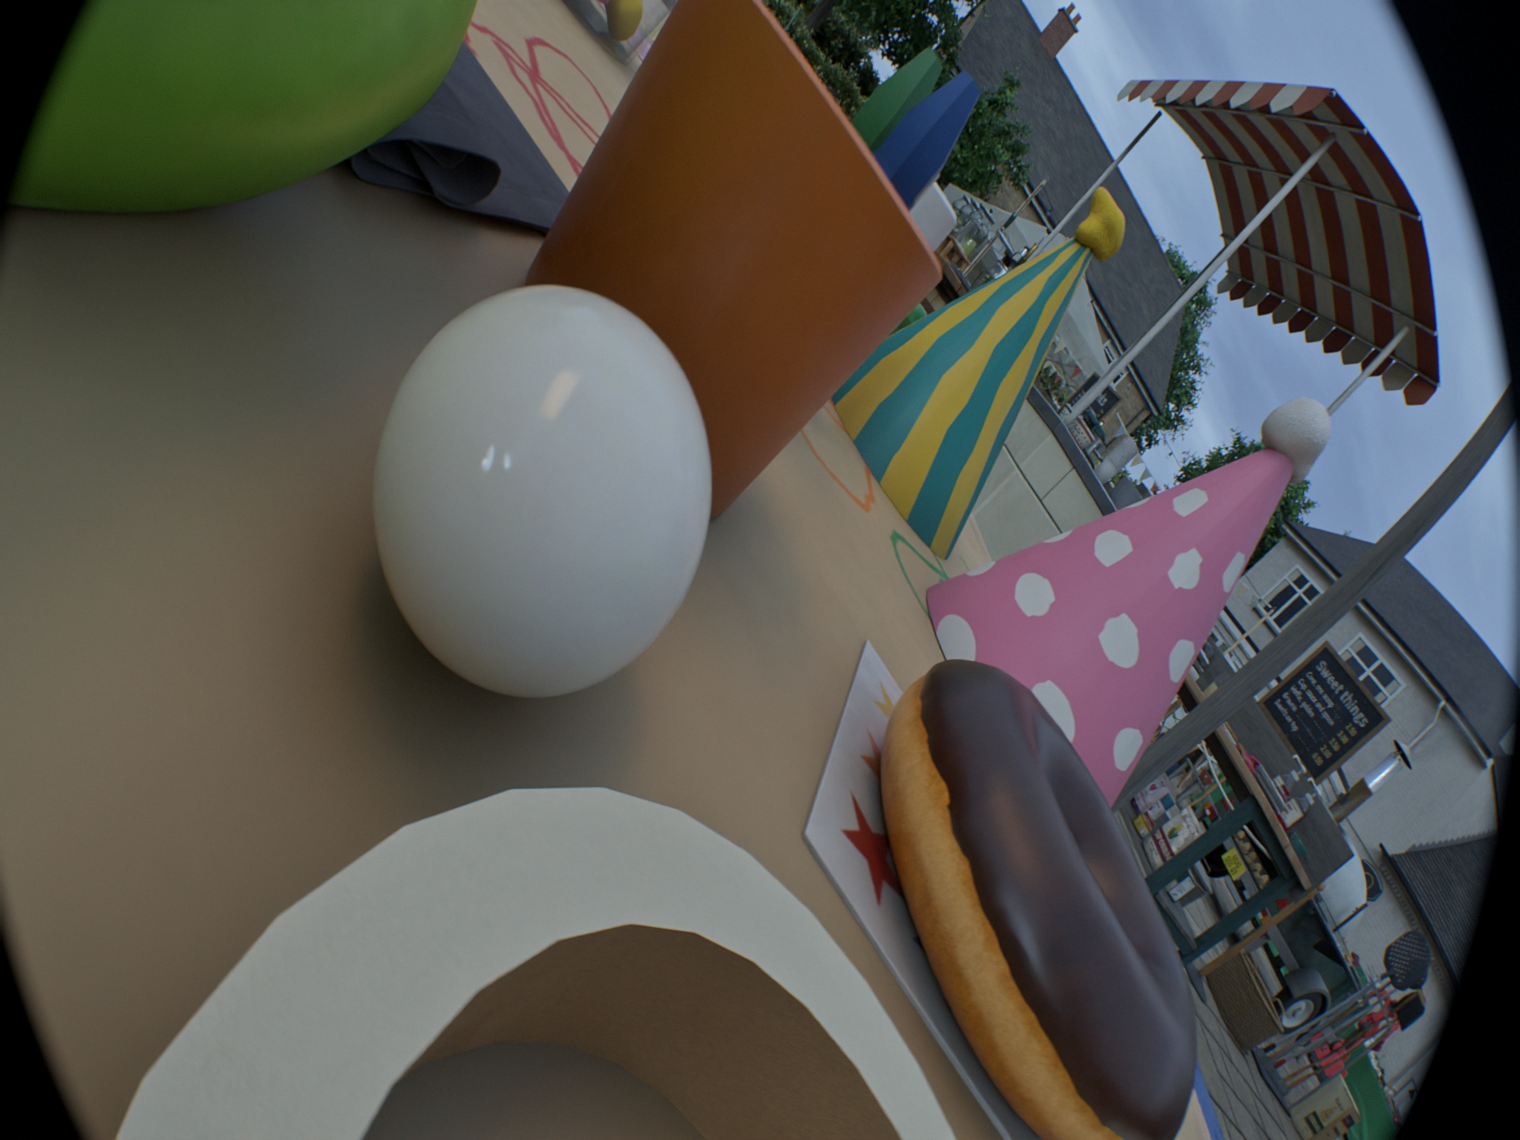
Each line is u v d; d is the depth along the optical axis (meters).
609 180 0.145
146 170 0.078
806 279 0.138
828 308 0.143
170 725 0.062
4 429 0.059
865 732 0.189
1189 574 0.276
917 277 0.147
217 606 0.071
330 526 0.089
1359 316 2.284
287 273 0.106
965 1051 0.142
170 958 0.052
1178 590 0.277
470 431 0.069
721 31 0.128
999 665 0.290
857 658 0.218
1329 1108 4.692
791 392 0.155
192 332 0.086
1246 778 2.767
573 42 0.380
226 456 0.081
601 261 0.145
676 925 0.067
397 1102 0.061
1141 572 0.281
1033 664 0.286
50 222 0.073
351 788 0.074
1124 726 0.282
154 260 0.086
